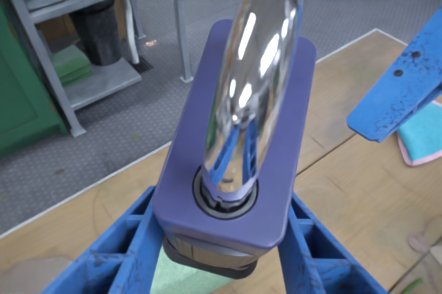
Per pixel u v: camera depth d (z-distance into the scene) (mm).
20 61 1393
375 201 457
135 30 2314
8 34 1308
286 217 70
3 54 1339
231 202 64
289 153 76
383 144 518
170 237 88
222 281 376
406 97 134
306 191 468
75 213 452
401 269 399
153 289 314
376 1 2560
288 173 74
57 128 1769
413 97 133
